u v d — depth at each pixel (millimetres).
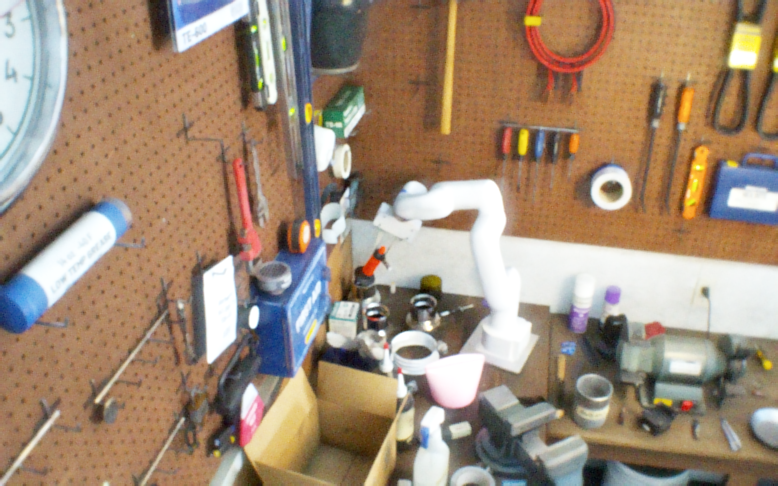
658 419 1883
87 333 929
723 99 1878
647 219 2118
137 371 1075
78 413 921
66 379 888
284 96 1467
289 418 1638
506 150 2075
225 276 1307
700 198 2042
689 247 2131
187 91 1140
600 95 1960
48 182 814
